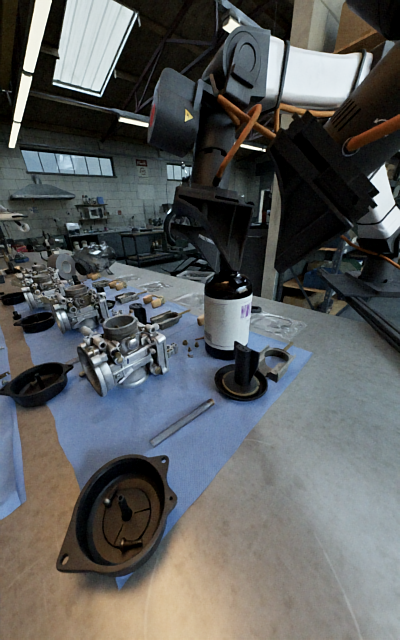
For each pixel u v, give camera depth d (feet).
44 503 0.611
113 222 22.834
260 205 33.917
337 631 0.395
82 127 17.805
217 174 0.831
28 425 0.858
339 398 0.872
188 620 0.417
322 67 0.948
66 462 0.712
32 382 1.041
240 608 0.425
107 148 20.343
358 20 4.089
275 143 0.564
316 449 0.694
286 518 0.544
